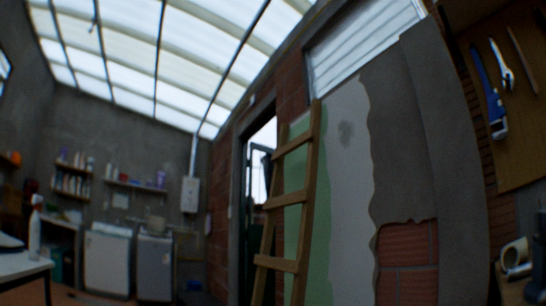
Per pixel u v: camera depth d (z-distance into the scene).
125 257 2.289
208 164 3.903
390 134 0.825
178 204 3.436
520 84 0.295
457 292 0.416
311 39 1.511
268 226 1.287
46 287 0.431
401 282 0.677
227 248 2.460
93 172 2.579
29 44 1.064
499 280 0.230
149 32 1.795
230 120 3.038
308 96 1.504
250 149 2.603
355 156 0.990
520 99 0.301
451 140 0.524
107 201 2.664
